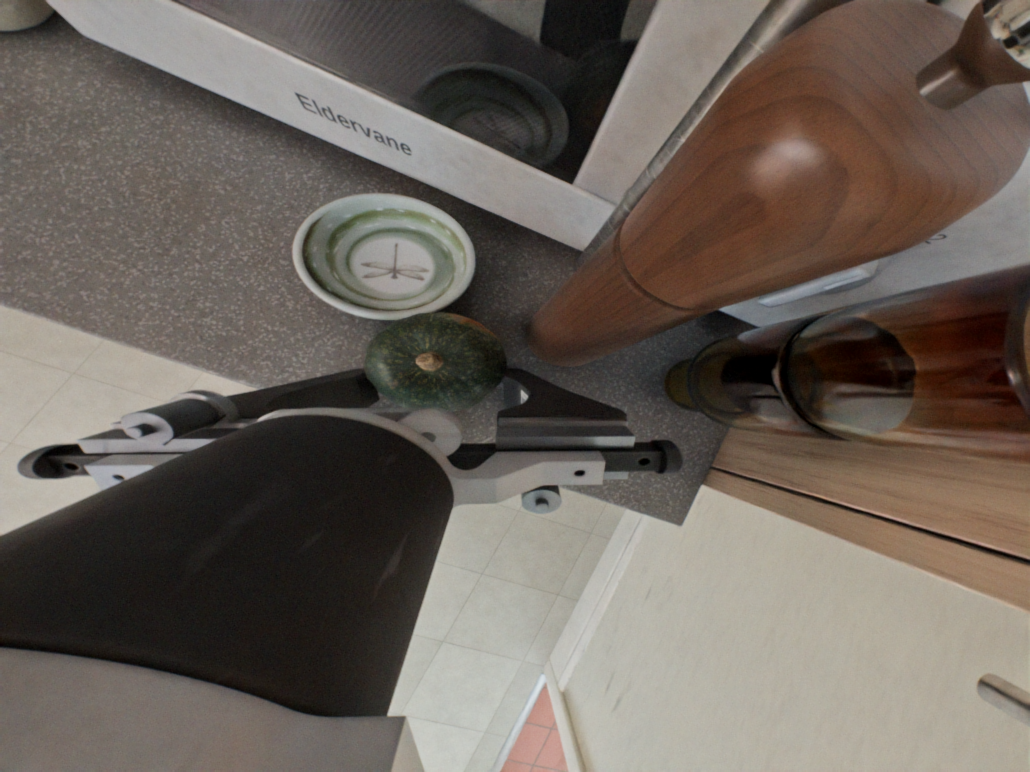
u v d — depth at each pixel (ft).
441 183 0.575
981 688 0.339
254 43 0.421
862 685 1.488
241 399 0.362
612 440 0.281
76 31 0.563
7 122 0.533
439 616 3.301
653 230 0.211
